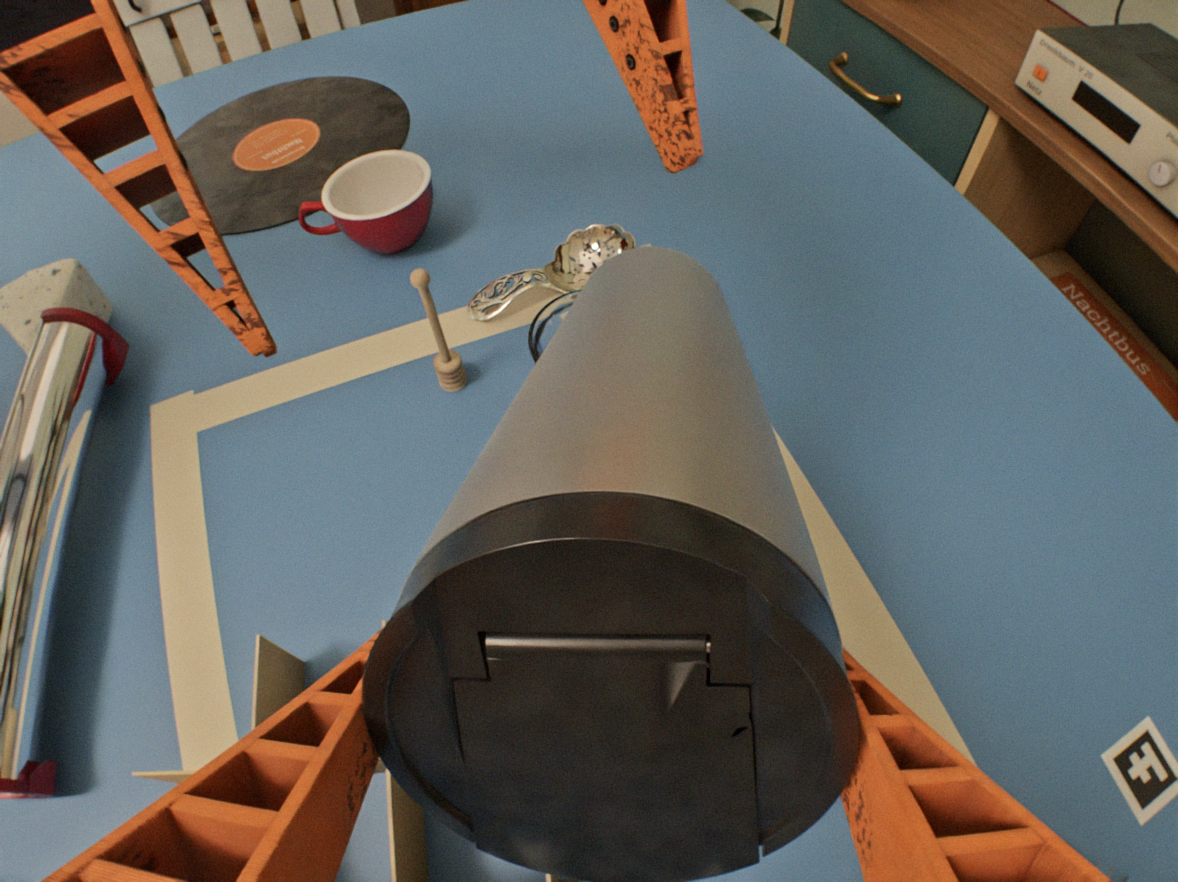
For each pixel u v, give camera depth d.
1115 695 0.336
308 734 0.093
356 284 0.536
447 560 0.084
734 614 0.078
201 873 0.073
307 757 0.081
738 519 0.086
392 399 0.470
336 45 0.790
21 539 0.340
